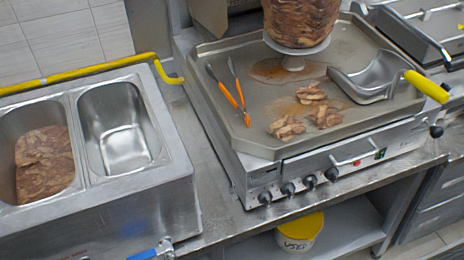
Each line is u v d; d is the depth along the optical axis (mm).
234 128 1014
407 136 1091
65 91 1010
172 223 926
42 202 783
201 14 1196
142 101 999
